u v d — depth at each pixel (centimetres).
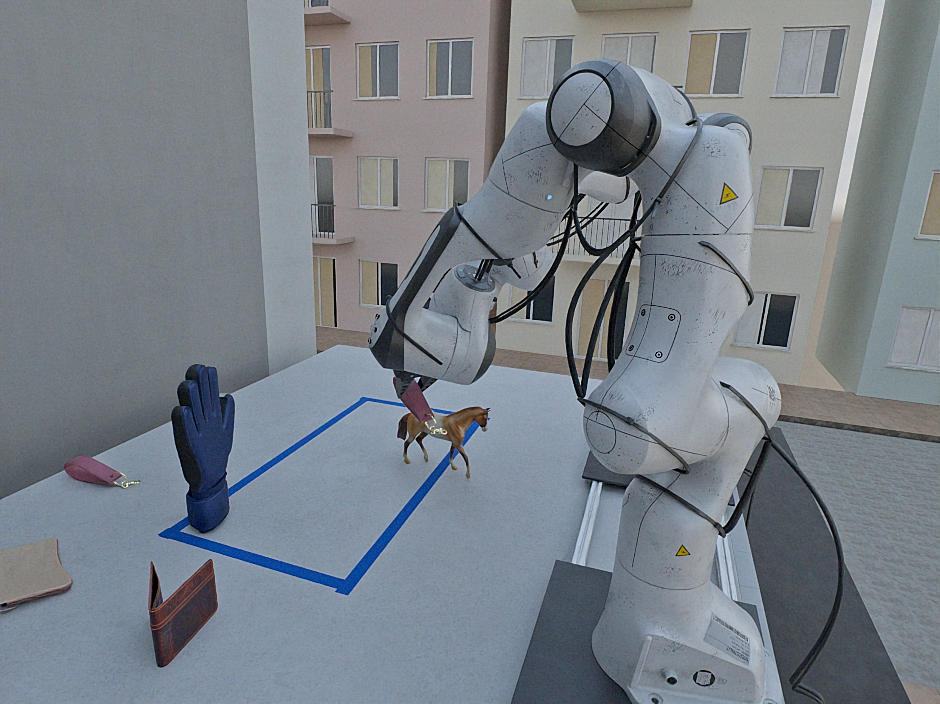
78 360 133.2
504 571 90.6
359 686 68.8
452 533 100.1
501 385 176.1
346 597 83.6
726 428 58.3
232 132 171.5
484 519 104.7
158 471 117.2
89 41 126.1
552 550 96.4
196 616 75.4
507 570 90.9
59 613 78.1
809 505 255.1
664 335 56.5
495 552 95.3
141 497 107.5
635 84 53.2
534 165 65.7
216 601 79.6
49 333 125.8
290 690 67.8
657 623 64.0
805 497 261.9
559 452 132.6
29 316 121.2
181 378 164.1
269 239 194.0
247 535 97.3
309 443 132.5
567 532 101.6
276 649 73.7
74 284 130.0
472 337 81.5
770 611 188.6
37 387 124.6
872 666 166.9
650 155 56.1
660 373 55.6
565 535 100.7
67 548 91.8
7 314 116.9
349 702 66.5
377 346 79.0
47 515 100.5
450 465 124.6
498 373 187.3
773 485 272.0
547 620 77.0
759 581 203.3
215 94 163.2
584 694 65.7
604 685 67.0
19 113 114.3
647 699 64.1
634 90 52.9
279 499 108.8
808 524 240.1
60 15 119.4
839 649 173.1
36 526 97.2
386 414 150.8
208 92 160.7
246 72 173.8
